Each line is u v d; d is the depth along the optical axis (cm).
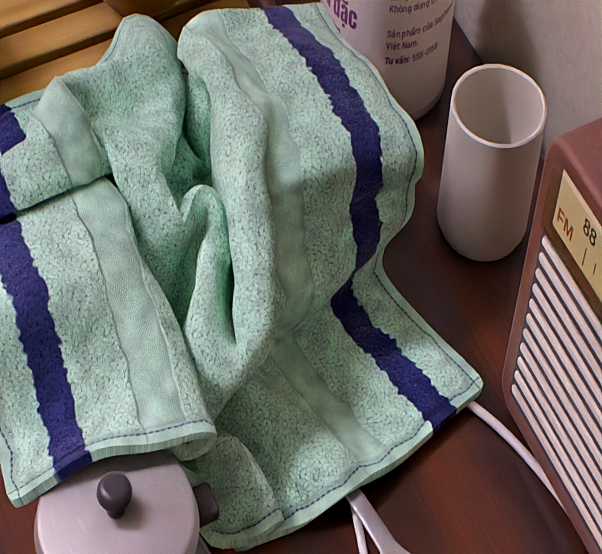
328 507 66.9
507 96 74.1
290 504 67.4
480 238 74.4
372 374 70.9
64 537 59.7
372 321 72.9
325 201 66.8
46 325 61.4
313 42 69.7
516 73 73.0
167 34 74.4
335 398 70.2
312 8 72.9
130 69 68.3
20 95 74.9
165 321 62.8
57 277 61.7
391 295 73.9
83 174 64.0
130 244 63.4
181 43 69.6
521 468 69.4
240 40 70.0
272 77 68.2
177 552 59.5
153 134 66.0
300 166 65.4
